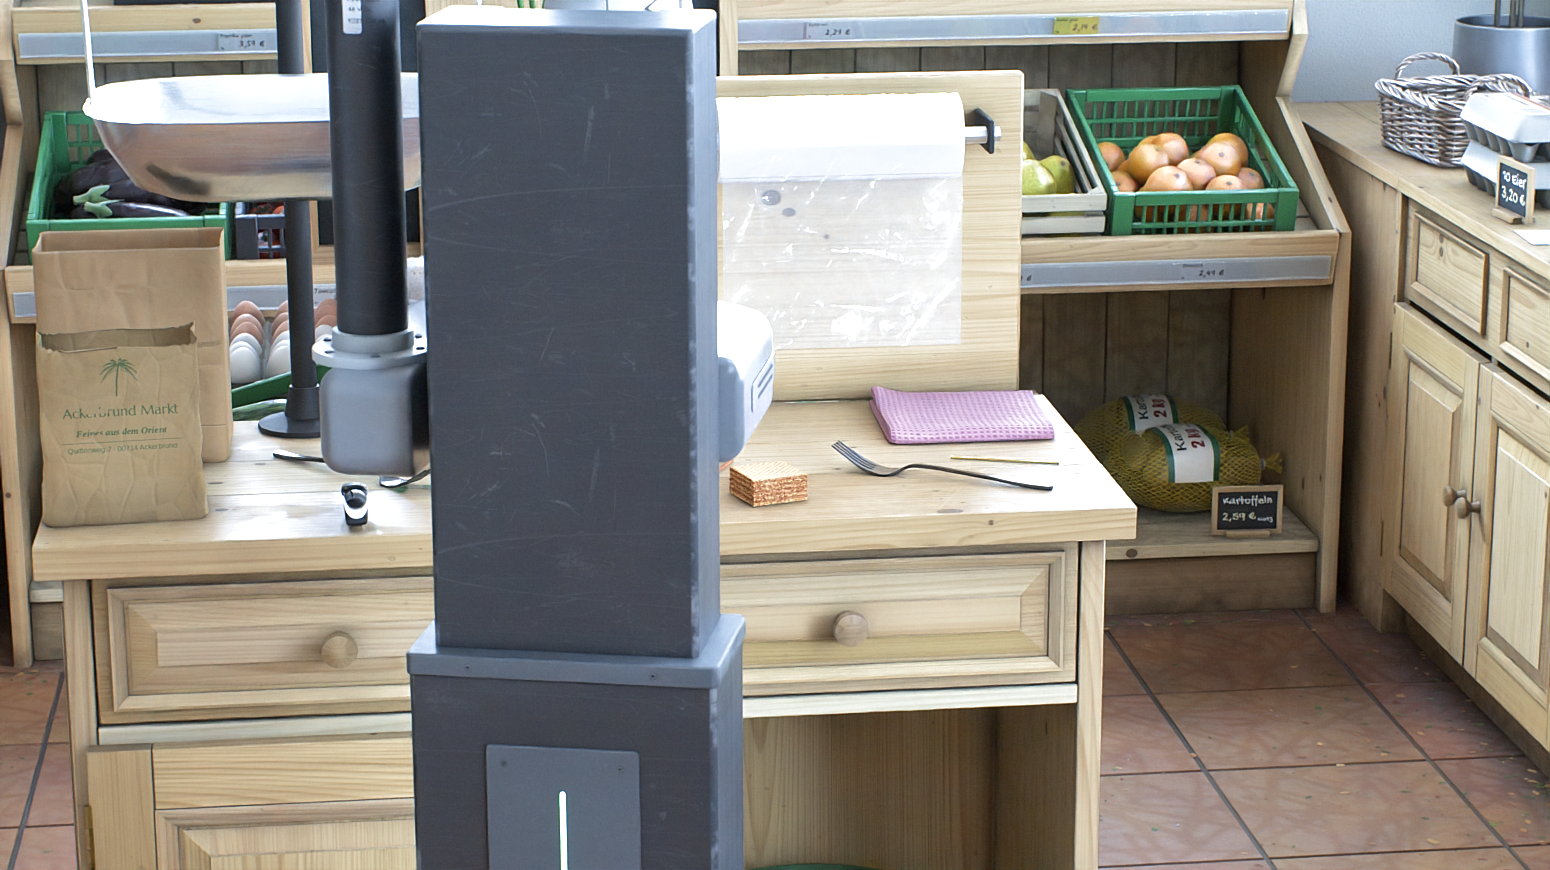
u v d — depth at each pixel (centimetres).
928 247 316.0
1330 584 536.8
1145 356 587.7
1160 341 587.4
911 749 329.3
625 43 219.9
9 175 517.0
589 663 229.8
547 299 225.3
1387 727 484.7
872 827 331.0
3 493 505.4
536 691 231.1
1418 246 504.6
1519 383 460.4
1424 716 489.3
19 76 525.2
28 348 524.6
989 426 304.0
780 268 314.7
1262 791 459.5
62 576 272.6
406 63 399.4
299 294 305.5
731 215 312.8
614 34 219.8
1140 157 526.0
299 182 273.1
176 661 278.0
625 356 225.5
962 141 303.7
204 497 279.9
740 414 236.8
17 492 505.6
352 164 231.0
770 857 330.4
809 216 313.8
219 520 279.4
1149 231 526.0
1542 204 482.3
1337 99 581.5
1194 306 586.5
